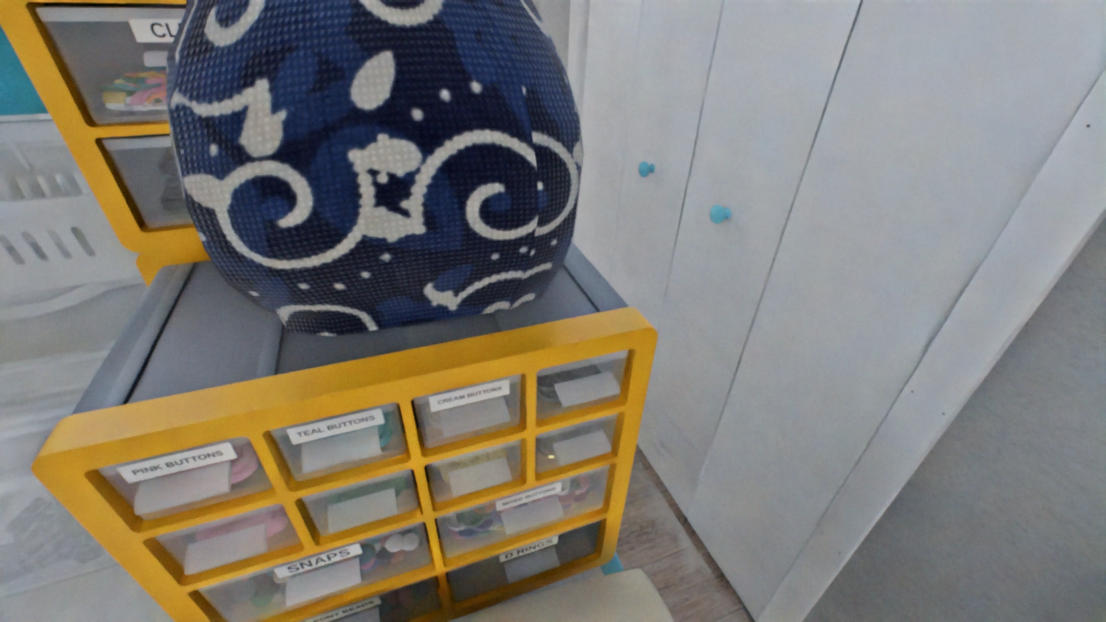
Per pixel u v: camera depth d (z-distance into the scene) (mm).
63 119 261
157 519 221
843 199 739
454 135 198
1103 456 503
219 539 251
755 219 918
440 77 192
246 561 256
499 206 218
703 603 1216
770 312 926
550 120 213
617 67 1281
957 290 614
